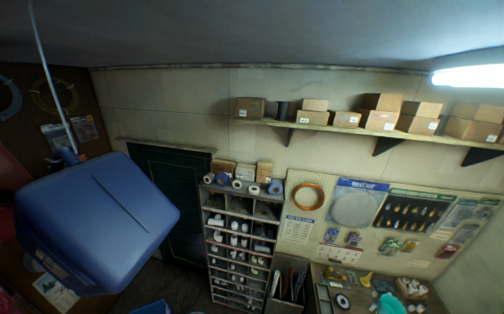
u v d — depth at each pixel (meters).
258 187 1.054
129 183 0.378
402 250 1.192
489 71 0.352
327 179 1.123
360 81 0.864
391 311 1.101
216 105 1.124
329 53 0.640
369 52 0.574
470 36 0.317
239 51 0.695
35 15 0.314
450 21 0.278
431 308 1.084
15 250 0.884
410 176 0.994
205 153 1.288
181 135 1.297
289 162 1.164
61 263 0.253
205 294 1.892
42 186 0.250
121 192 0.351
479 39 0.319
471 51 0.398
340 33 0.425
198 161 1.365
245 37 0.510
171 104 1.206
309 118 0.822
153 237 0.357
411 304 1.134
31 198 0.231
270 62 0.913
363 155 1.018
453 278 1.118
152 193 0.414
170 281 2.006
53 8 0.296
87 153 1.341
